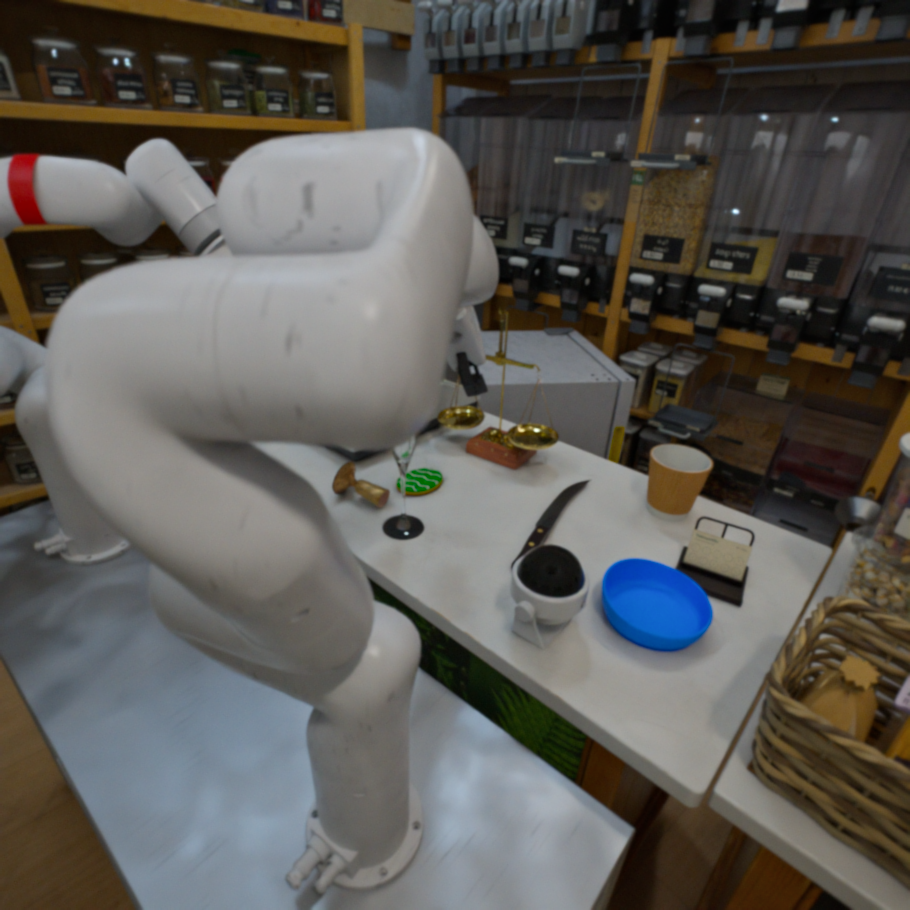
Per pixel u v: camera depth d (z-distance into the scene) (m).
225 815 0.607
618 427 1.598
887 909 0.491
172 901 0.537
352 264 0.219
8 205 0.642
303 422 0.229
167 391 0.232
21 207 0.641
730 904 0.685
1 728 1.503
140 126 1.797
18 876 1.207
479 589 0.831
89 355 0.230
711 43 1.490
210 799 0.621
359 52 1.825
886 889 0.503
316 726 0.480
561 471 1.142
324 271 0.219
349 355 0.208
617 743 0.627
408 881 0.557
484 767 0.663
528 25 1.746
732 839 1.199
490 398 1.500
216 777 0.643
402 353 0.214
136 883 0.549
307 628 0.318
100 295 0.235
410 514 0.995
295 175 0.286
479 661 0.858
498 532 0.955
